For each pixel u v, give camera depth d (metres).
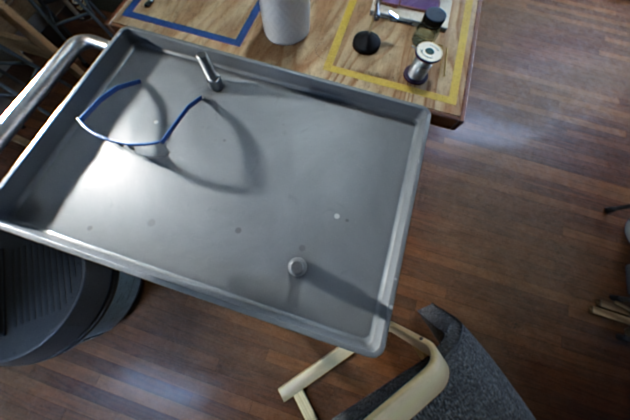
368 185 0.371
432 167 1.284
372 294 0.324
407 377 0.680
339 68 0.476
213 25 0.502
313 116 0.406
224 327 1.029
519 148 1.334
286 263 0.333
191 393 0.956
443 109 0.454
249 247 0.338
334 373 0.990
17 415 0.921
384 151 0.389
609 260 1.160
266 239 0.342
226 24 0.504
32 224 0.340
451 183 1.259
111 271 0.873
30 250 0.813
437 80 0.474
